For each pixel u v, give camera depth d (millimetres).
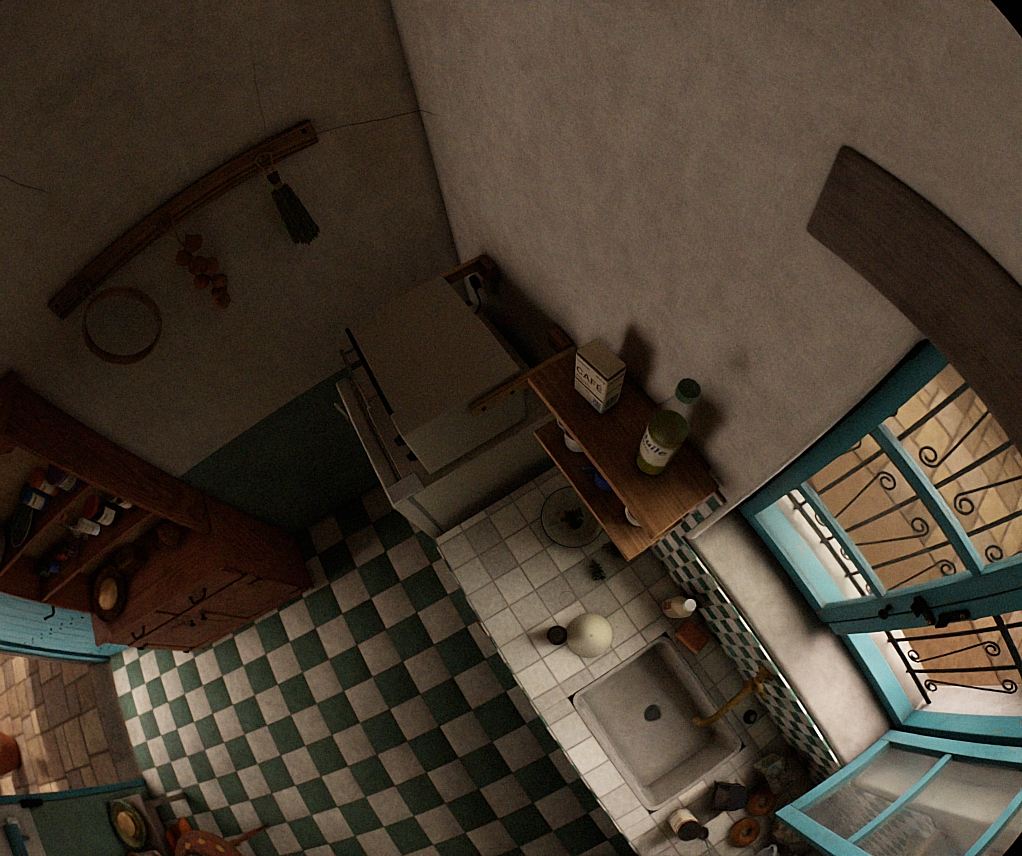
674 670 1218
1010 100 77
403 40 755
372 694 1921
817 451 650
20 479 948
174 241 867
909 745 527
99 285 786
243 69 636
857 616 689
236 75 639
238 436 1557
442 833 1530
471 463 1200
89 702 1924
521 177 764
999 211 134
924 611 481
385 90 867
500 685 1883
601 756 1014
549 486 1436
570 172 619
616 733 1170
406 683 1935
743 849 767
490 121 718
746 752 933
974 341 201
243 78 654
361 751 1776
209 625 1855
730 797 780
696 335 589
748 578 939
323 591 2213
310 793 1664
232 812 1592
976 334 196
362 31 702
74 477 967
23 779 1483
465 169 970
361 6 644
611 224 616
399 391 1010
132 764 1709
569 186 647
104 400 1046
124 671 2045
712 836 817
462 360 1027
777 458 550
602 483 974
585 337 948
